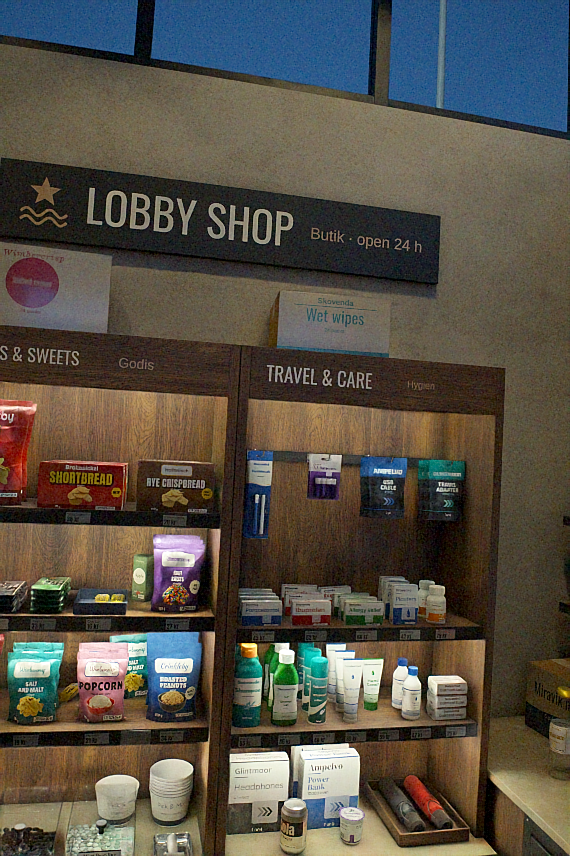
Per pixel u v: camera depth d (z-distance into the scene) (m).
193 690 1.606
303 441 1.926
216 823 1.540
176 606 1.599
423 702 1.848
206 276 1.901
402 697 1.741
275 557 1.900
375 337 1.695
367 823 1.733
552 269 2.148
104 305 1.561
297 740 1.603
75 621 1.500
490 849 1.634
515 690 2.081
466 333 2.074
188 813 1.738
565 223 2.164
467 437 1.869
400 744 1.968
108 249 1.844
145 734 1.521
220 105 1.923
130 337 1.527
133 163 1.864
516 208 2.125
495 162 2.113
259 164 1.944
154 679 1.587
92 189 1.816
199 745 1.751
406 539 1.988
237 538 1.568
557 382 2.141
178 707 1.581
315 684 1.662
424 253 2.027
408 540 1.989
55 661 1.549
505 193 2.118
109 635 1.795
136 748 1.802
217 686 1.549
